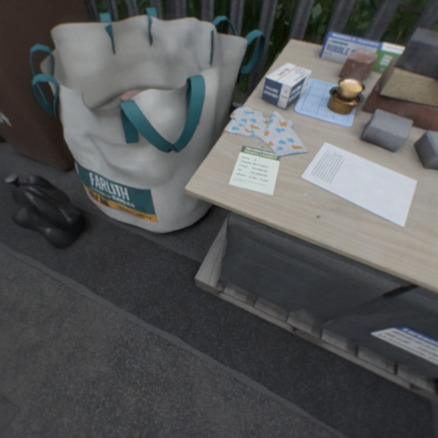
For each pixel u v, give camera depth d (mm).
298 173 576
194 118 758
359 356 903
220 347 1019
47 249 1244
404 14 2302
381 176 578
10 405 884
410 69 617
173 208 1120
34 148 1443
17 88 1083
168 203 1087
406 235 487
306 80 728
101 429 857
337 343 925
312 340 1014
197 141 943
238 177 559
